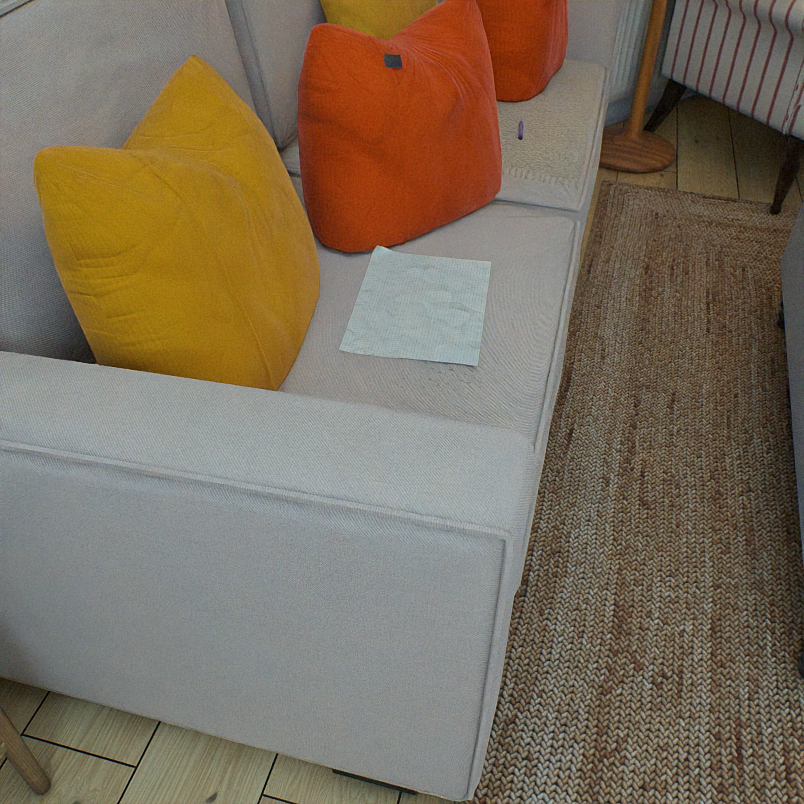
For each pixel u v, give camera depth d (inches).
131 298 34.83
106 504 30.51
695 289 81.18
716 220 91.97
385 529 27.25
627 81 105.69
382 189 52.01
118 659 39.31
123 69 44.26
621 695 48.12
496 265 53.89
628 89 106.74
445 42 53.10
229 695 38.92
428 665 32.16
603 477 61.58
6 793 43.64
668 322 77.17
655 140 105.38
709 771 44.70
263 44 61.97
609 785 44.14
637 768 44.78
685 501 59.66
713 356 72.94
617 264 84.78
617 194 96.85
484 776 44.41
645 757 45.35
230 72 56.02
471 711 34.04
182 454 29.04
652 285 81.96
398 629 30.88
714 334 75.68
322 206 52.86
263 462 28.49
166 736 46.12
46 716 46.96
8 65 37.47
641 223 91.57
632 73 105.52
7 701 47.63
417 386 44.27
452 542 26.78
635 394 68.87
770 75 86.91
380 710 35.74
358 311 49.43
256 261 40.55
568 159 67.30
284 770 44.72
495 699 35.00
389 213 52.97
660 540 56.92
